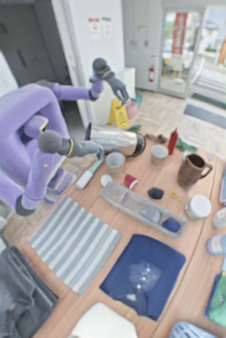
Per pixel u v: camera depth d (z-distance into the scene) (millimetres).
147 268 438
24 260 435
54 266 459
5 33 1456
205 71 6070
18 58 1940
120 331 247
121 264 455
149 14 1820
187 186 648
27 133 456
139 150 730
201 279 392
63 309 356
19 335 236
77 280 427
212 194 622
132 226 569
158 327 305
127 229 562
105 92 1968
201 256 450
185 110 2647
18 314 276
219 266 408
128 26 2220
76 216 604
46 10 1507
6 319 252
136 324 320
